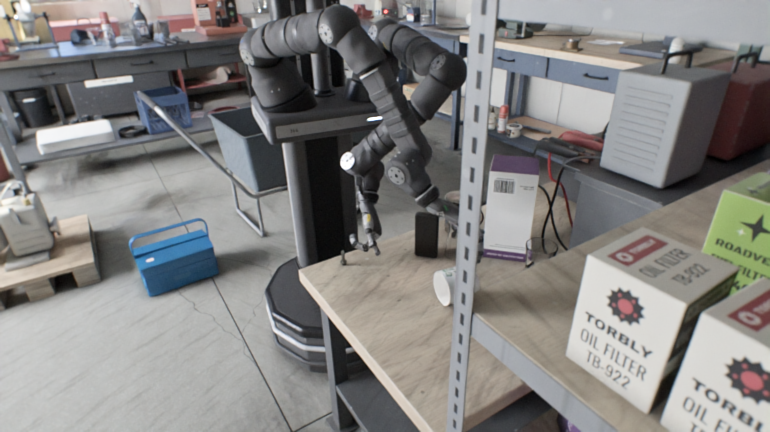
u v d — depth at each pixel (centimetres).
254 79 135.8
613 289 49.5
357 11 453.8
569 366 56.7
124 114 509.5
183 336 200.5
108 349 194.9
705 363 43.3
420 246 135.6
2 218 221.6
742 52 227.5
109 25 365.0
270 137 134.9
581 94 346.2
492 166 126.5
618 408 51.3
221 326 205.5
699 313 46.5
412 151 112.1
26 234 229.5
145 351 193.3
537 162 128.1
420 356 103.1
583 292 53.0
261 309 214.9
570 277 72.4
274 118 133.5
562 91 359.5
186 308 216.9
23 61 296.2
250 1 569.7
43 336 202.9
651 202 100.4
